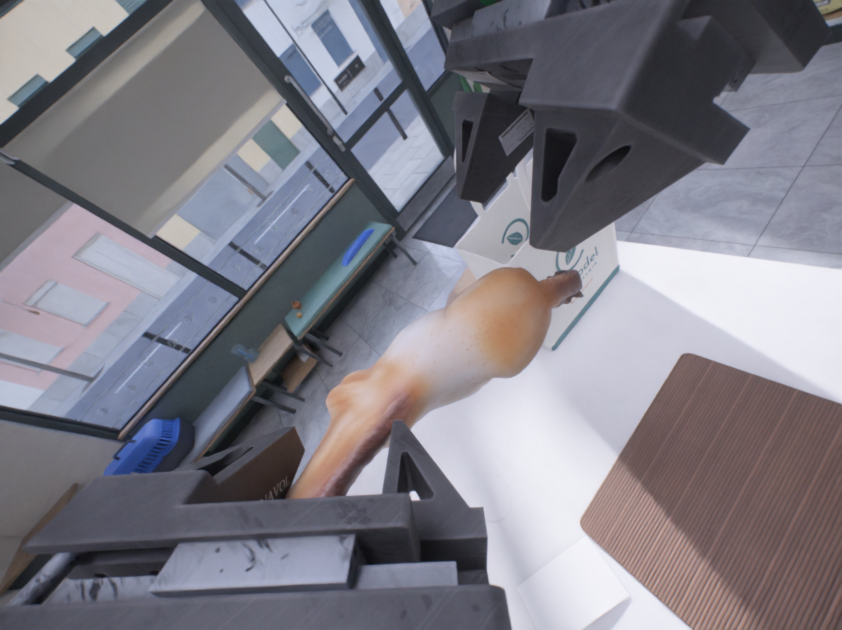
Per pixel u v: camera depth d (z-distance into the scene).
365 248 2.395
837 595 0.284
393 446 0.109
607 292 0.576
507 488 0.486
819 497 0.319
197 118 1.830
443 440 0.595
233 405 2.162
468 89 2.652
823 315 0.395
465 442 0.568
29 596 0.060
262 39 1.943
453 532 0.081
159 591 0.057
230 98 1.889
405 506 0.065
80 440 2.060
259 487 0.098
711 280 0.490
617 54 0.052
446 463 0.566
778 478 0.340
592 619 0.356
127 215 1.793
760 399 0.382
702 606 0.321
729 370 0.414
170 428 2.113
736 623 0.305
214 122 1.882
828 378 0.363
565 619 0.368
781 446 0.352
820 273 0.420
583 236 0.102
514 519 0.458
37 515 2.062
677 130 0.061
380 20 2.307
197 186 1.928
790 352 0.393
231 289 2.313
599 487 0.421
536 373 0.566
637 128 0.061
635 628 0.339
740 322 0.439
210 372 2.437
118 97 1.627
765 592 0.306
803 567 0.302
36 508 2.045
